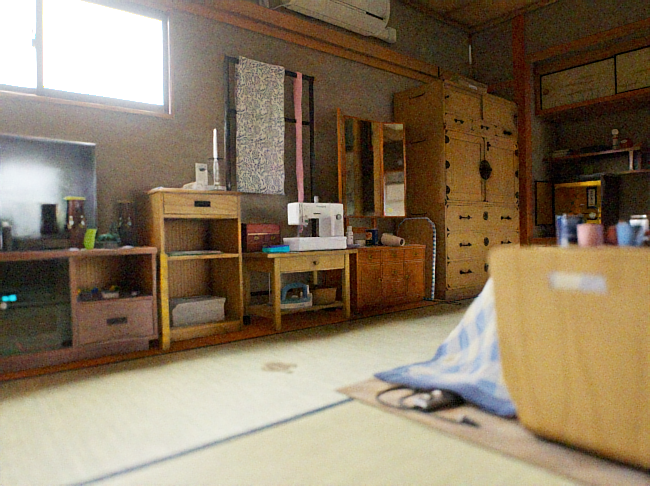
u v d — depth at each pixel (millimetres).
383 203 3377
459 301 3240
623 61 3501
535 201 3963
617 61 3534
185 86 2577
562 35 3680
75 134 2224
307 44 3103
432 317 2665
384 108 3597
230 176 2666
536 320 977
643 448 865
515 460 987
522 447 1028
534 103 4042
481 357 1424
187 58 2582
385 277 3019
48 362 1783
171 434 1155
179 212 2182
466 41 4301
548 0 3722
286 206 3017
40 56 2136
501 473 935
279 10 2972
